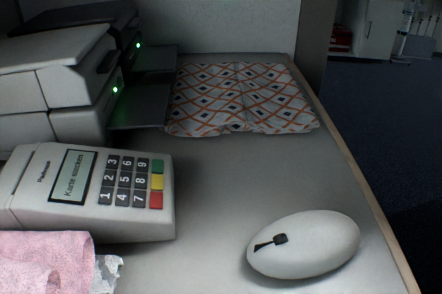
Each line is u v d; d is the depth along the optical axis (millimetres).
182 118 377
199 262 235
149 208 236
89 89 276
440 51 2735
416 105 1871
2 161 333
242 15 544
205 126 369
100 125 304
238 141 360
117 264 215
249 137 366
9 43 314
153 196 245
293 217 235
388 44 2257
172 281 221
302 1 516
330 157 335
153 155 288
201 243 249
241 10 538
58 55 258
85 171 248
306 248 210
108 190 237
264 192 295
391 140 1545
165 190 256
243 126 371
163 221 230
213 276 225
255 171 319
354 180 305
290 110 394
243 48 591
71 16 393
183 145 355
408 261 956
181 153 343
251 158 335
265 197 290
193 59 564
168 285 218
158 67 439
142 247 246
